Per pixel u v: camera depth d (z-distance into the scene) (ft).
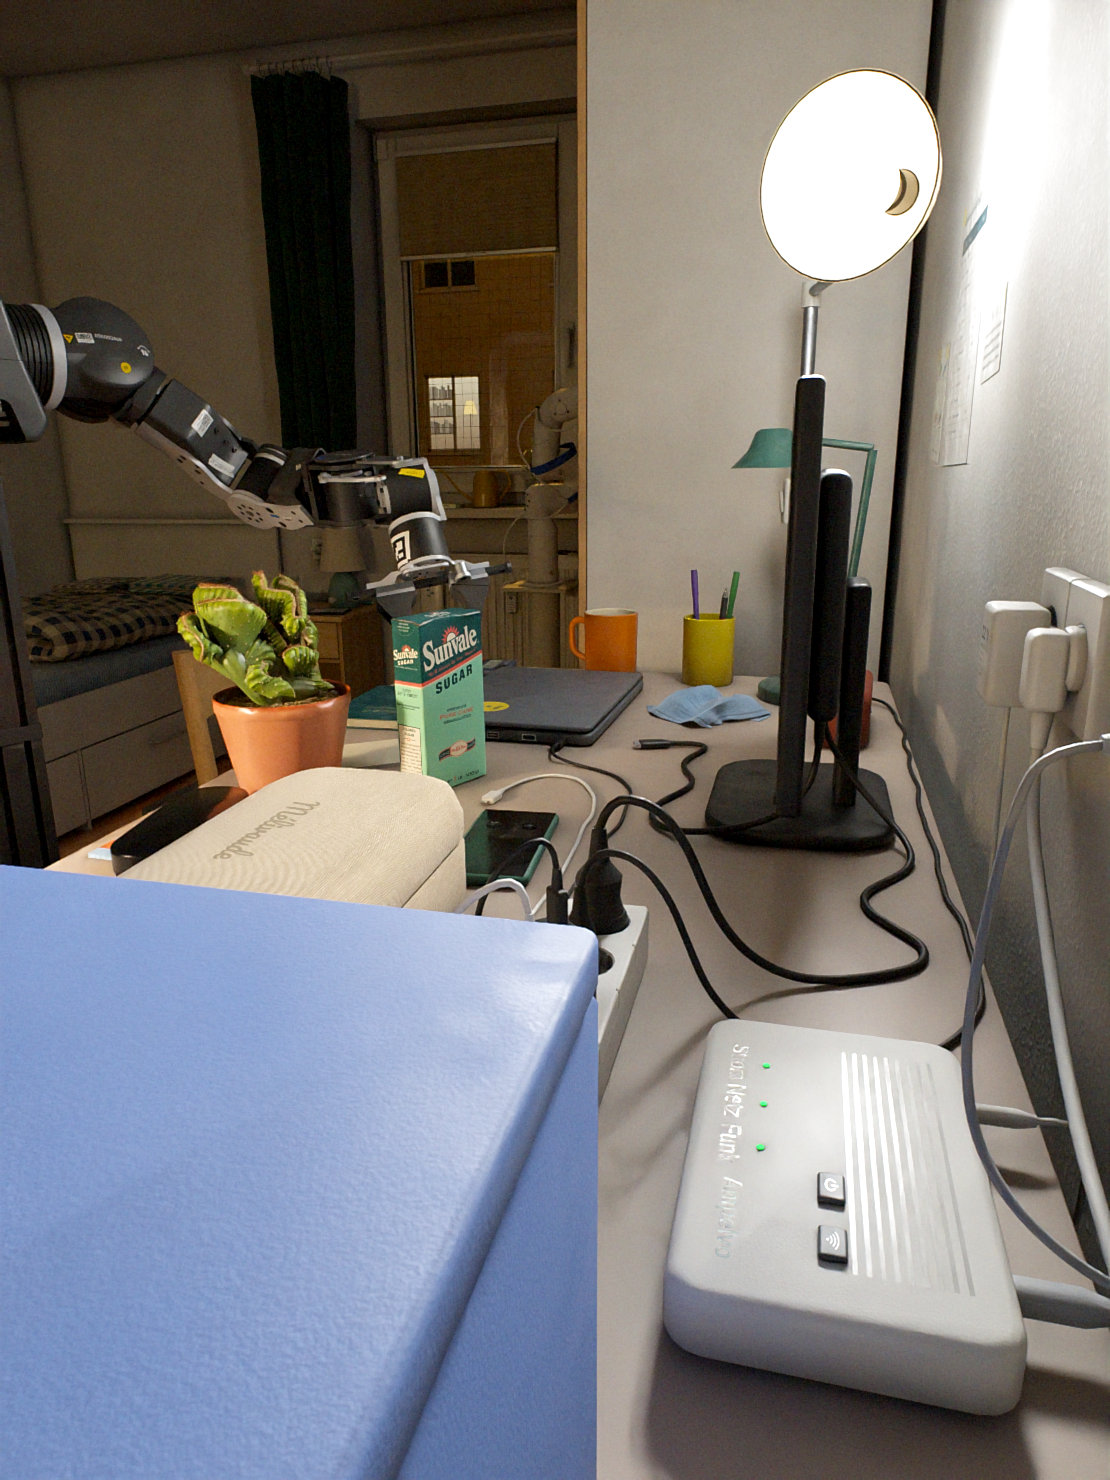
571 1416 0.679
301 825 1.992
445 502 12.771
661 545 6.076
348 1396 0.344
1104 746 1.241
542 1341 0.574
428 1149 0.467
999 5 3.336
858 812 2.868
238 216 12.001
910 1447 1.072
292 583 3.153
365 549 12.729
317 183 10.915
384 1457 0.339
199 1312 0.379
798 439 2.027
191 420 3.574
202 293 12.372
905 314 5.412
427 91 11.088
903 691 5.094
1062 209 2.272
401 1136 0.477
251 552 12.996
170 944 0.671
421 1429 0.384
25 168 12.524
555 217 11.406
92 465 13.404
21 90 12.268
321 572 12.970
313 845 1.886
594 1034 0.680
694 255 5.600
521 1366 0.527
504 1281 0.482
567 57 10.644
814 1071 1.553
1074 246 2.143
